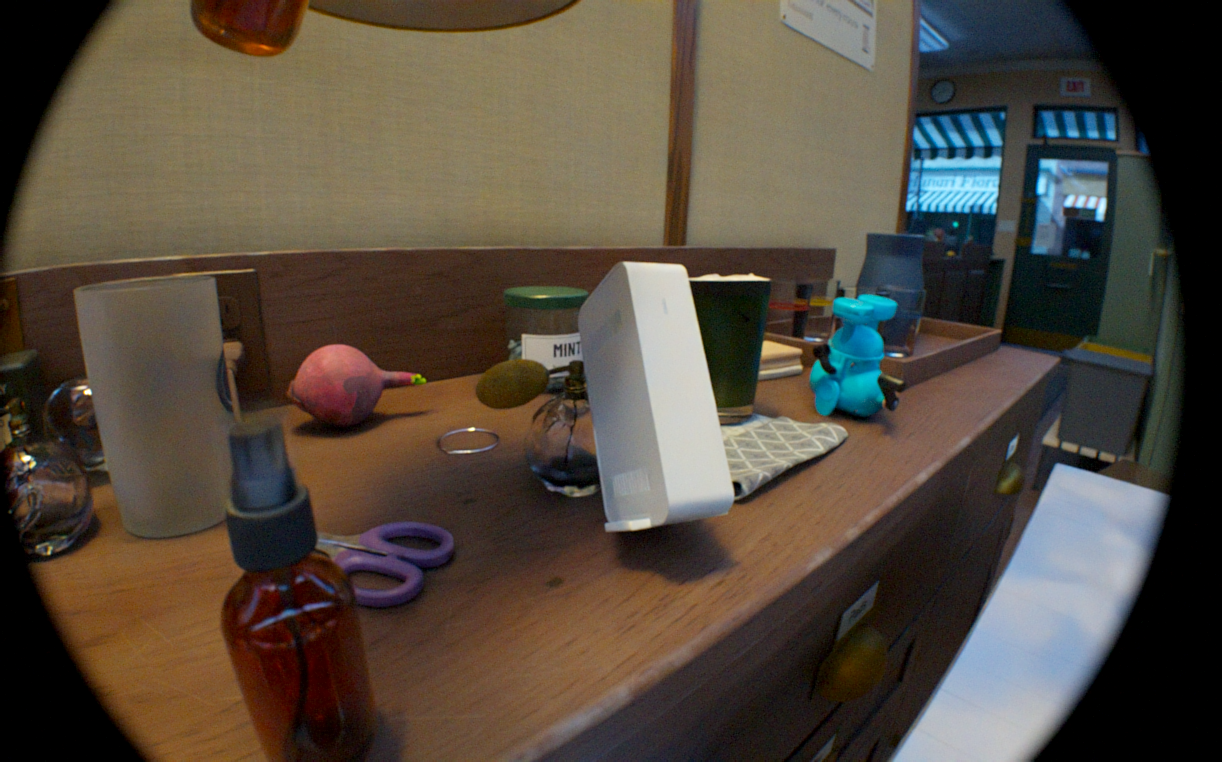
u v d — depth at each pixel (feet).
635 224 2.523
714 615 0.764
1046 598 0.672
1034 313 16.293
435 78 1.801
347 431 1.436
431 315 1.867
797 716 1.134
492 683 0.634
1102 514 0.885
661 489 0.814
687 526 1.006
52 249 1.218
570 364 1.115
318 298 1.621
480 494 1.113
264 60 1.462
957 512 1.695
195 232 1.454
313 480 1.147
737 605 0.786
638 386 0.879
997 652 0.584
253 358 1.521
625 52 2.277
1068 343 15.527
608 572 0.864
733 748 0.948
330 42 1.565
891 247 2.589
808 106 3.224
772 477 1.159
